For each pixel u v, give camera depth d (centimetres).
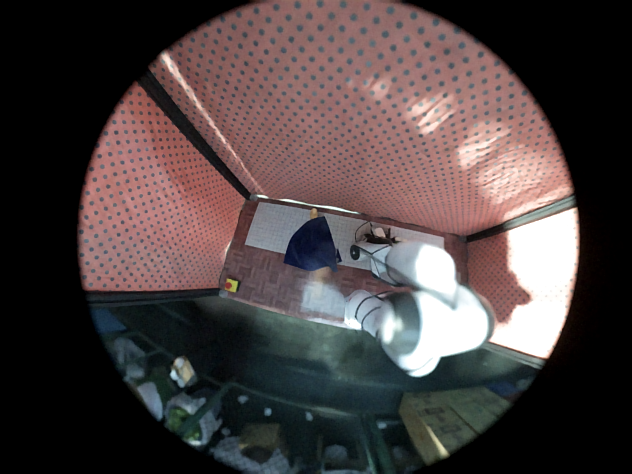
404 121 35.0
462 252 90.8
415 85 25.2
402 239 85.3
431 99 26.8
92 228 21.3
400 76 24.1
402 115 33.5
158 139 35.3
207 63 23.5
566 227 31.1
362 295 50.4
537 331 35.2
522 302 46.1
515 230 56.7
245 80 29.2
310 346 141.8
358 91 30.1
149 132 31.4
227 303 151.8
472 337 16.5
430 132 34.9
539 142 22.2
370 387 129.1
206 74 26.2
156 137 34.4
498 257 65.4
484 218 65.6
